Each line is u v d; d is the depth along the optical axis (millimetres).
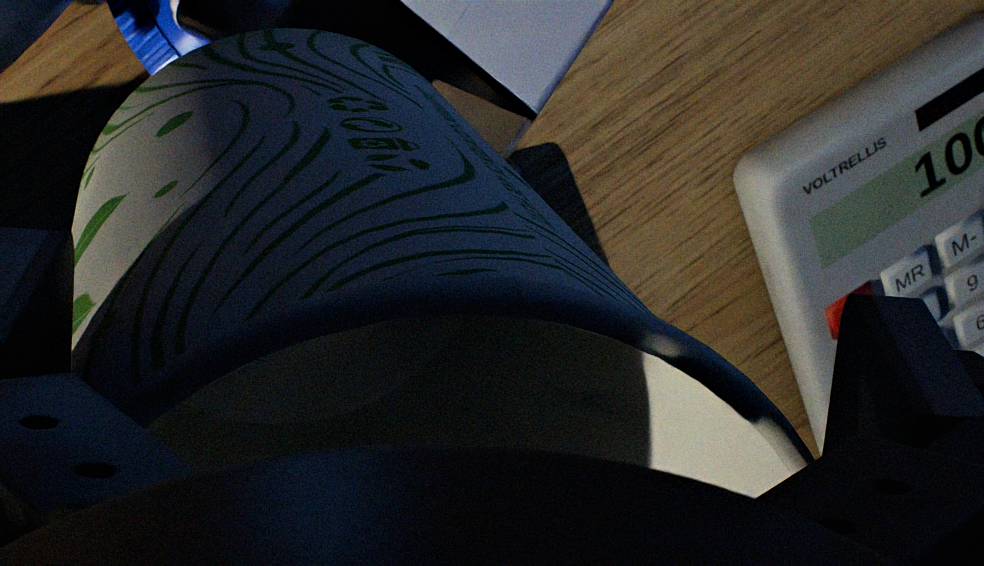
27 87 590
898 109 700
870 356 210
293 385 313
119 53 598
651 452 259
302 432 313
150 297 222
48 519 138
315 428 314
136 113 287
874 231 718
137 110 288
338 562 87
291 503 93
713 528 94
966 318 752
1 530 145
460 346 311
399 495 93
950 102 709
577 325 199
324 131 251
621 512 93
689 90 686
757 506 98
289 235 219
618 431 268
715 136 698
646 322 201
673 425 251
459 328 314
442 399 308
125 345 216
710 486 99
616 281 229
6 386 160
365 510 91
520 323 298
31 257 210
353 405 316
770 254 710
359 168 237
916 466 160
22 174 599
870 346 210
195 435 306
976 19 719
